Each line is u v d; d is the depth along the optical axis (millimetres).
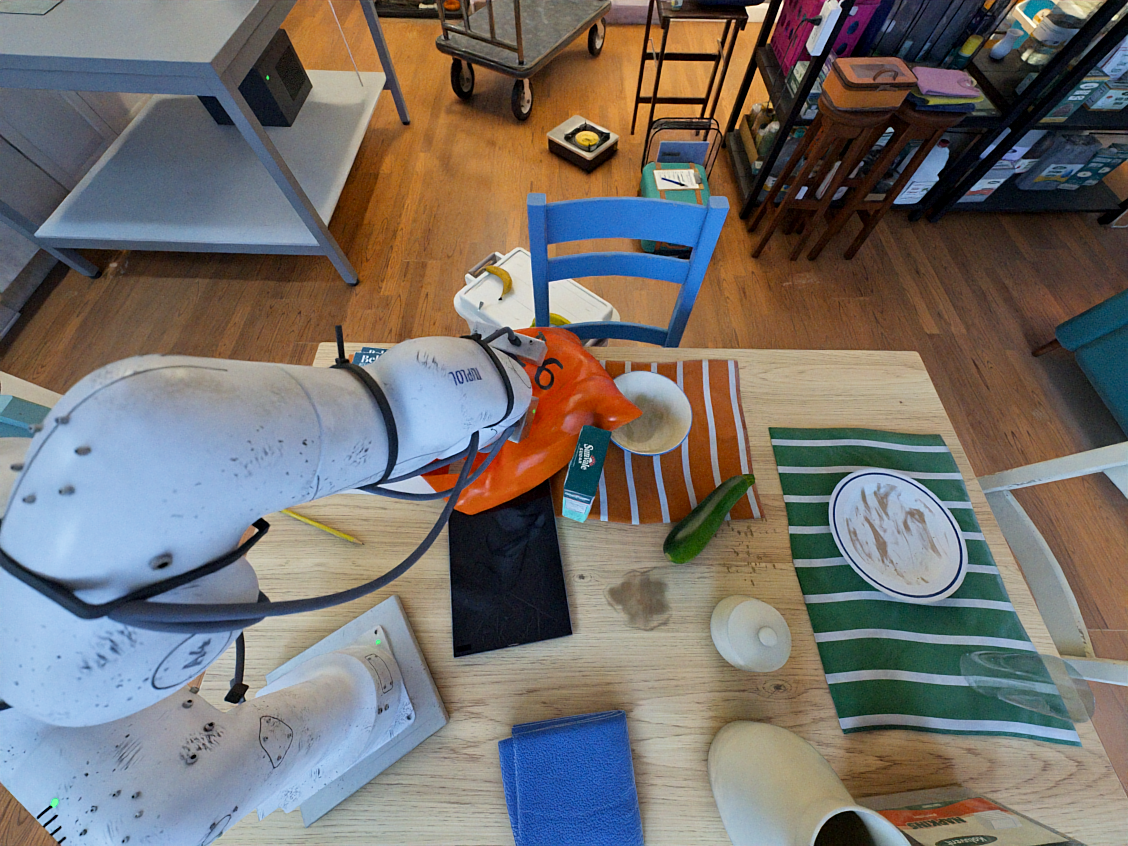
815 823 305
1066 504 1400
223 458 146
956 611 550
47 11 1127
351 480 217
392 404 237
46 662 137
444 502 606
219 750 264
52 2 1150
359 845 440
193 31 1102
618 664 517
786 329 1720
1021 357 1673
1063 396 1592
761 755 391
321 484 195
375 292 1774
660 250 1871
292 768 322
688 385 701
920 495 604
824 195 1630
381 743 461
